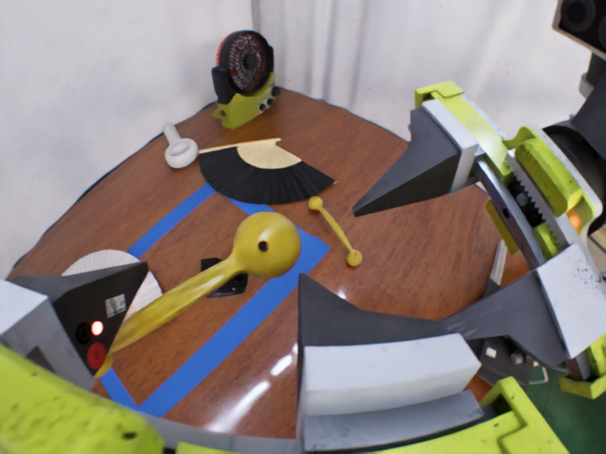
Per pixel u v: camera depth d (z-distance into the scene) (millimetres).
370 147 603
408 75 492
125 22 346
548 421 698
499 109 372
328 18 500
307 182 525
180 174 548
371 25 443
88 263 403
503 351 74
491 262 421
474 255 431
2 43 166
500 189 90
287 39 619
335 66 607
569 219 61
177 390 298
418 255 434
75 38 279
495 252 434
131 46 403
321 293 80
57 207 461
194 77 624
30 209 389
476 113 106
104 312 71
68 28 253
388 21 408
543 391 816
